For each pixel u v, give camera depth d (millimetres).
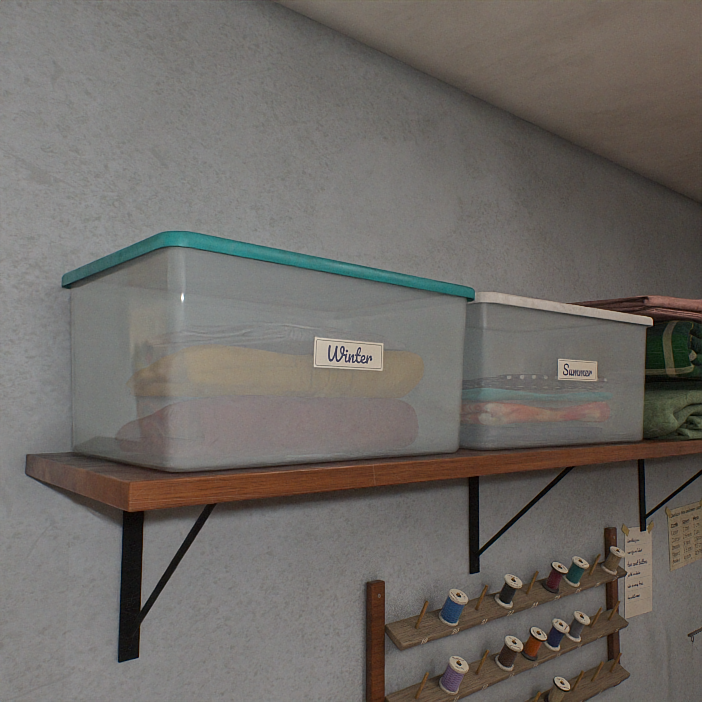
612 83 1171
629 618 1473
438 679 1041
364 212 1027
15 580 680
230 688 830
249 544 860
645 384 1328
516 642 1114
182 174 830
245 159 892
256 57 913
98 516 738
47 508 704
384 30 1010
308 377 641
